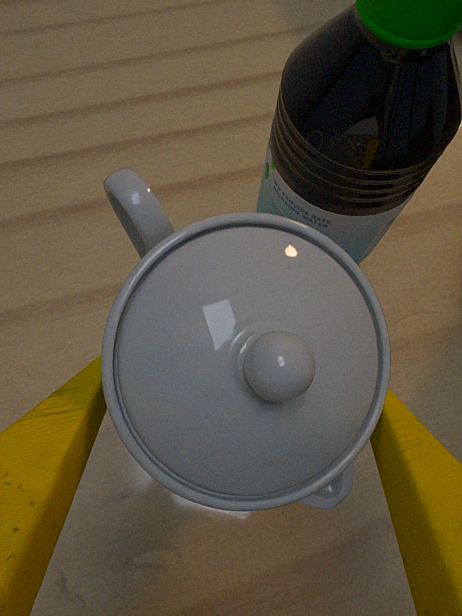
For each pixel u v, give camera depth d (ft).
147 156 1.097
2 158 1.074
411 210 1.089
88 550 0.833
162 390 0.351
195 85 1.170
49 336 0.950
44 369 0.929
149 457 0.372
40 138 1.096
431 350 0.984
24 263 0.997
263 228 0.391
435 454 0.365
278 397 0.311
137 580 0.822
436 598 0.290
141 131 1.118
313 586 0.834
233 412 0.349
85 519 0.848
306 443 0.370
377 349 0.408
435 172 1.126
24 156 1.079
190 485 0.382
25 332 0.950
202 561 0.837
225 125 1.137
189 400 0.349
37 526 0.280
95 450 0.886
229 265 0.364
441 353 0.983
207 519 0.859
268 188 0.660
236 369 0.344
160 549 0.839
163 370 0.350
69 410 0.360
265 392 0.311
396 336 0.990
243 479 0.369
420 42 0.420
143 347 0.355
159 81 1.167
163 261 0.374
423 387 0.958
